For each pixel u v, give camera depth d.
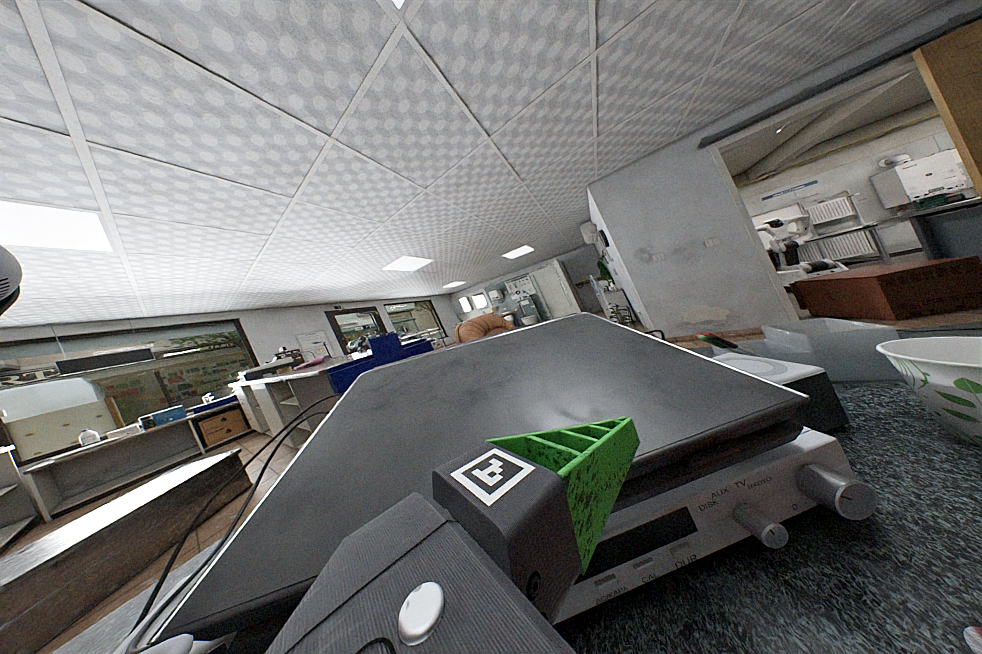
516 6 0.684
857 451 0.185
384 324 4.938
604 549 0.131
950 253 1.518
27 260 1.196
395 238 2.098
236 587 0.106
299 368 1.568
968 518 0.131
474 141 1.173
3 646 0.656
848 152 3.065
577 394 0.181
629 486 0.134
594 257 4.990
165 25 0.551
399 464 0.153
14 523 1.561
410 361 0.319
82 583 0.795
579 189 2.067
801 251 3.376
